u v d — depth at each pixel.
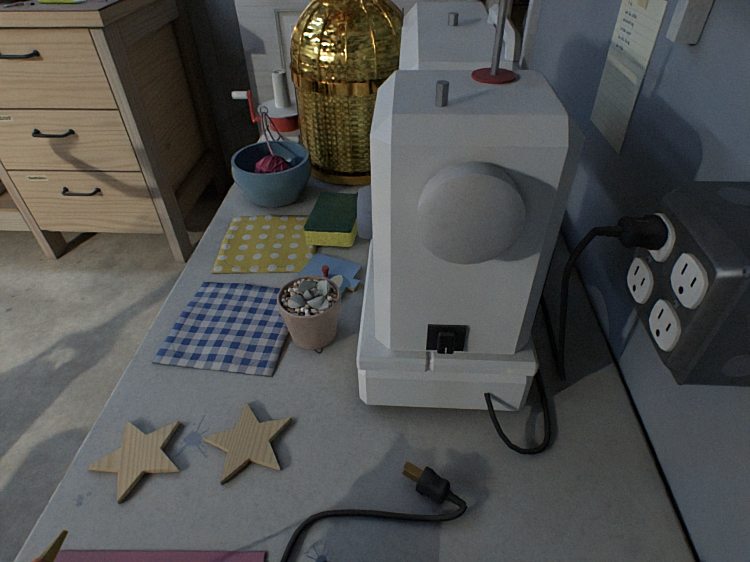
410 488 0.421
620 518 0.398
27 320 1.663
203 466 0.440
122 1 1.383
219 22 1.882
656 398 0.447
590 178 0.622
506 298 0.369
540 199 0.310
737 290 0.264
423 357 0.428
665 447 0.430
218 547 0.387
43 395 1.419
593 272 0.604
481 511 0.404
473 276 0.356
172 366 0.531
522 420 0.470
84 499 0.419
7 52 1.399
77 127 1.541
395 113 0.295
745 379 0.307
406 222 0.329
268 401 0.493
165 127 1.783
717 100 0.371
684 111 0.414
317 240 0.687
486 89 0.324
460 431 0.462
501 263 0.347
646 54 0.480
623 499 0.410
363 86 0.721
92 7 1.297
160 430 0.463
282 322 0.577
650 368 0.459
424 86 0.331
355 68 0.709
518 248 0.337
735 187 0.315
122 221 1.777
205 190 2.330
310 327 0.510
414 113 0.294
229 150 2.241
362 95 0.736
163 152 1.774
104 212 1.755
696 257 0.286
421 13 0.502
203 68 2.002
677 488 0.410
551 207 0.314
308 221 0.688
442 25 0.461
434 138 0.291
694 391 0.390
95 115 1.510
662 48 0.453
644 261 0.347
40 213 1.777
